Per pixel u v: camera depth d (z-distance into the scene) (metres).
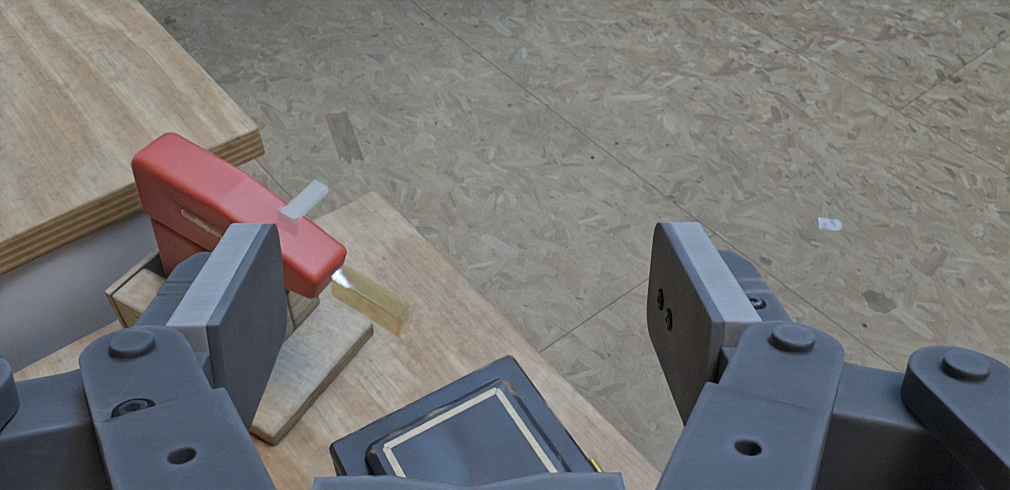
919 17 2.156
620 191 1.731
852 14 2.160
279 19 2.106
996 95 1.955
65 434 0.100
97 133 0.524
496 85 1.954
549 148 1.814
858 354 1.477
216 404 0.086
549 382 0.505
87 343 0.519
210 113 0.538
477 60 2.015
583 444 0.479
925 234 1.666
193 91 0.552
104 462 0.084
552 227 1.661
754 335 0.109
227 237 0.137
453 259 1.602
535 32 2.093
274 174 1.745
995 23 2.145
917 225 1.681
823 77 1.989
